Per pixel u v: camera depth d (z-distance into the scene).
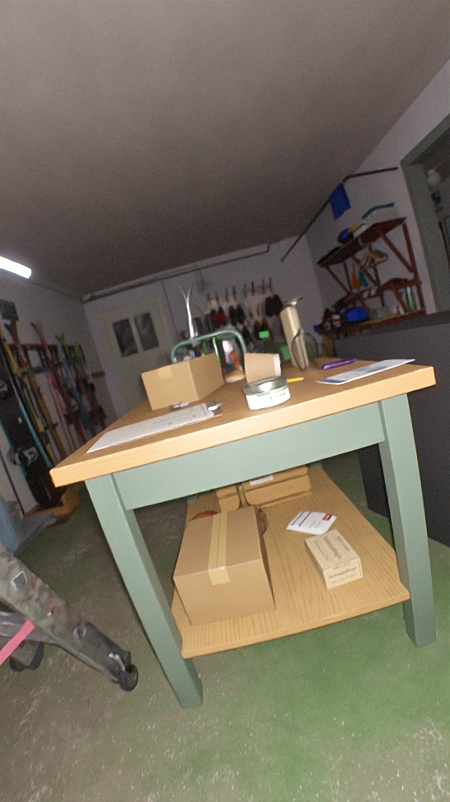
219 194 3.076
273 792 0.569
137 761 0.682
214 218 3.661
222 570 0.841
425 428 1.082
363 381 0.678
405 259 2.816
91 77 1.342
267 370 1.078
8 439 2.479
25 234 2.692
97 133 1.760
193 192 2.896
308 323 5.495
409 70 1.753
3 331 2.971
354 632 0.914
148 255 4.316
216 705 0.797
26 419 2.452
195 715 0.780
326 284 5.030
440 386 0.982
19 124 1.477
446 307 2.625
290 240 5.293
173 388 1.085
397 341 1.087
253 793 0.575
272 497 1.437
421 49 1.585
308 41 1.424
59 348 3.833
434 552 1.126
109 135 1.812
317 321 5.494
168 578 1.420
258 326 5.029
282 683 0.817
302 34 1.373
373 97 1.993
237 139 2.222
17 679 0.995
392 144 2.519
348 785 0.550
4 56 1.091
